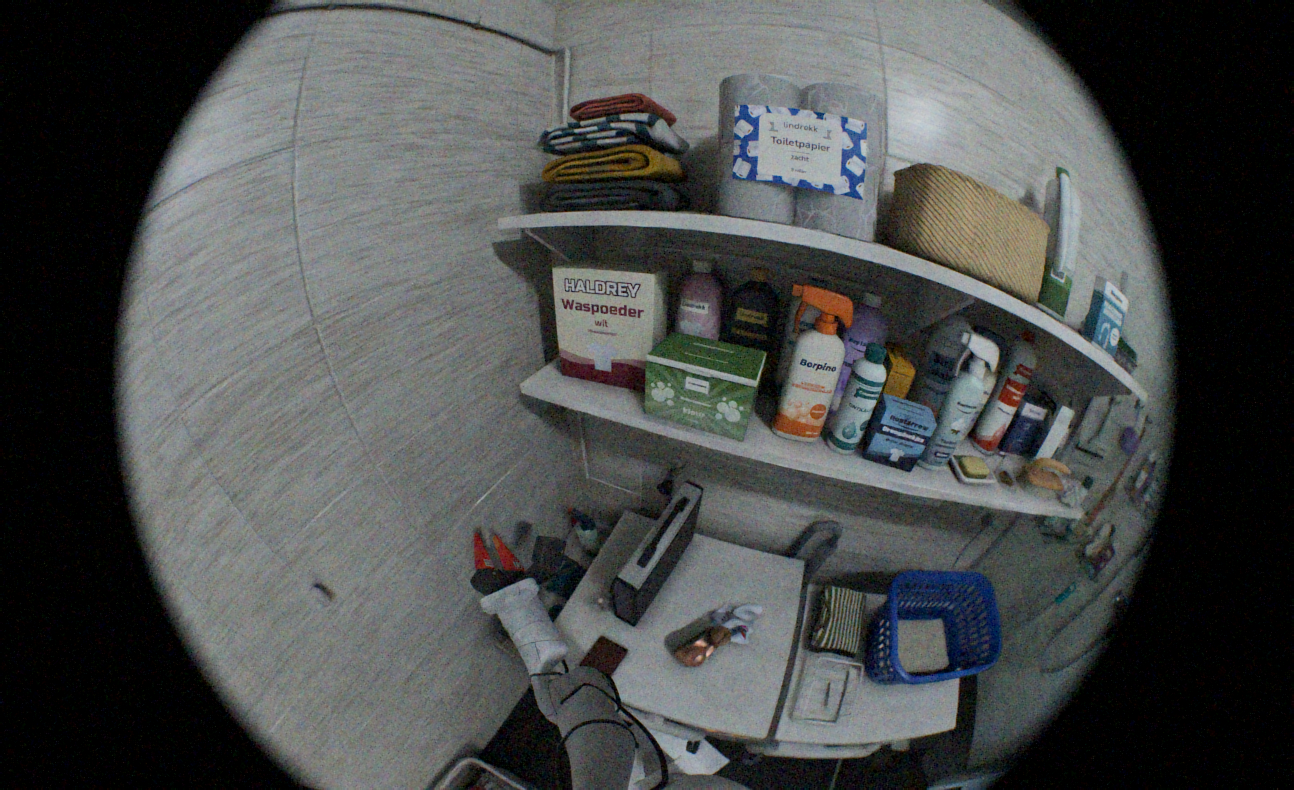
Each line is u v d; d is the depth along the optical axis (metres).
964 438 0.455
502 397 0.695
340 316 0.317
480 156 0.454
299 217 0.209
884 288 0.490
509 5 0.298
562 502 1.052
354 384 0.359
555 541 0.421
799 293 0.403
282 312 0.226
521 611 0.373
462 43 0.286
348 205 0.274
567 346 0.622
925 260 0.277
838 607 0.623
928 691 0.344
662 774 0.126
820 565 0.804
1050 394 0.315
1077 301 0.230
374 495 0.407
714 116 0.462
